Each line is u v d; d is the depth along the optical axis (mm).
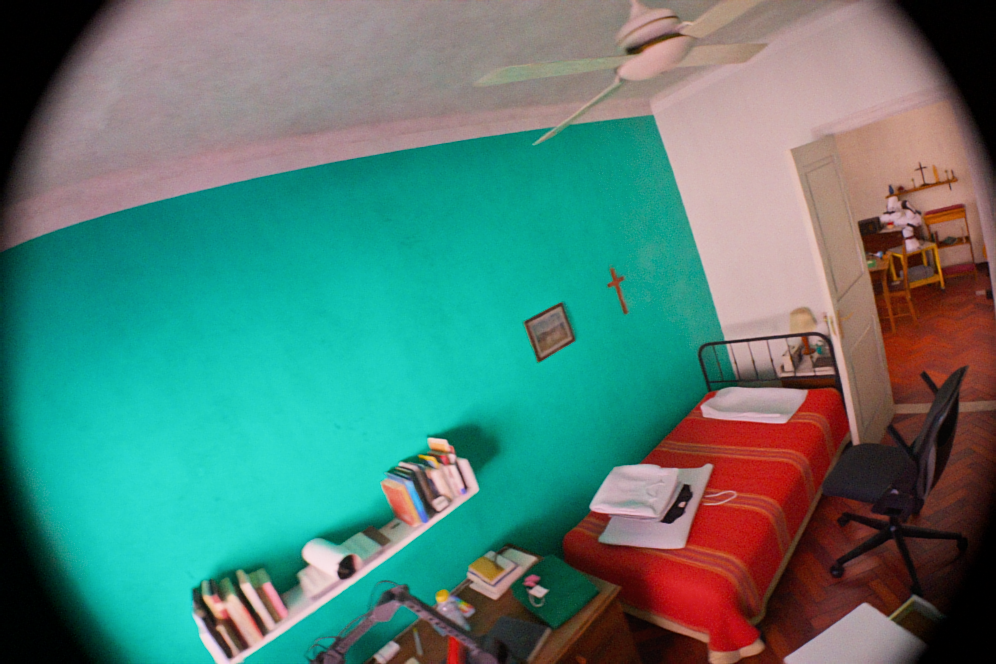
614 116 3377
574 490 2753
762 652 1941
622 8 1833
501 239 2595
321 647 1798
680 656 2111
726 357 4037
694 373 3684
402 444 2119
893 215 4332
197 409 1633
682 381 3566
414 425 2164
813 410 2754
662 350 3440
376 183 2163
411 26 1431
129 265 1531
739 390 3325
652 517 2227
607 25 1963
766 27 2682
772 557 2054
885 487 1900
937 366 3458
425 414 2205
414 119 2271
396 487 1904
